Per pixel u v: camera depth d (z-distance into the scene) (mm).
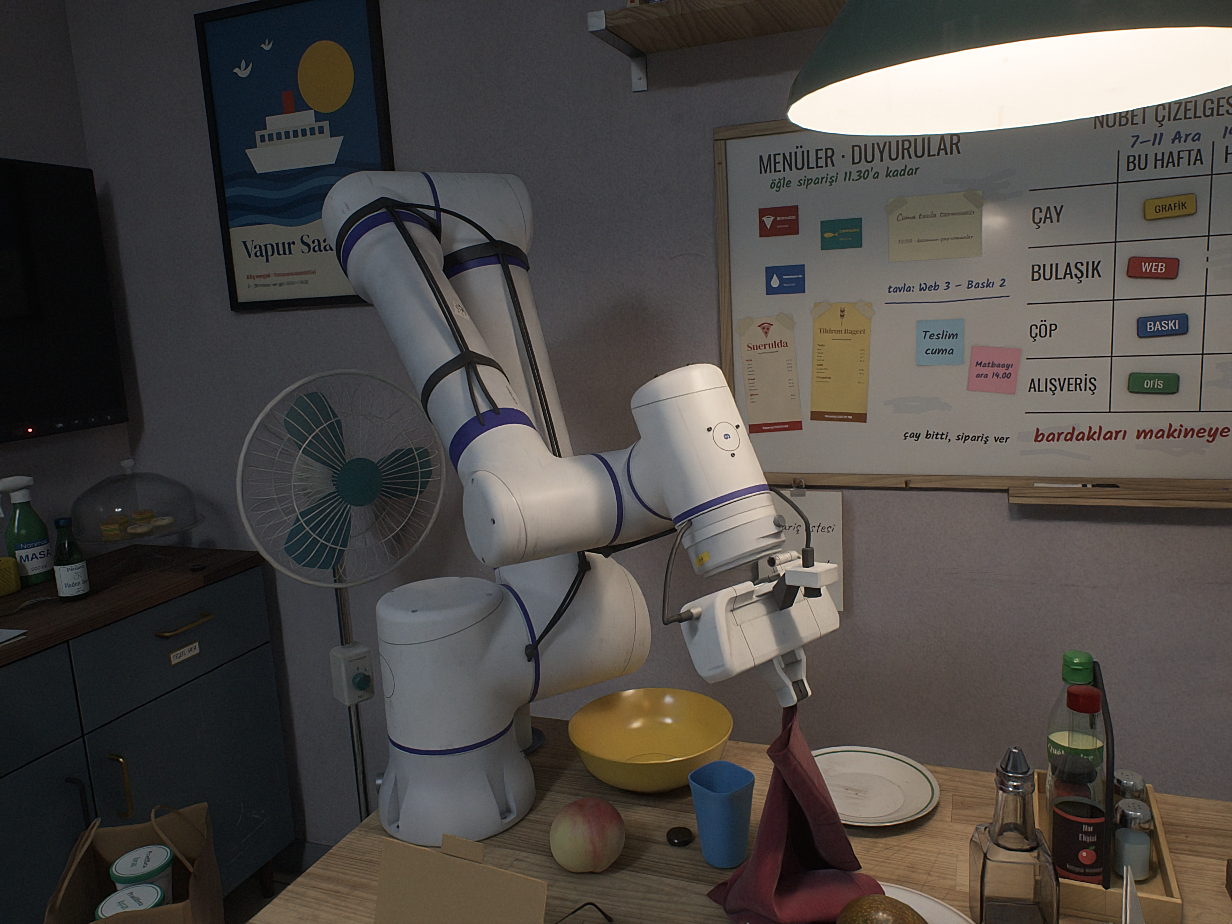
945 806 1135
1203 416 1460
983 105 867
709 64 1647
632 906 981
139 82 2104
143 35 2077
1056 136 1464
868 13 633
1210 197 1406
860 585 1716
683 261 1727
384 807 1144
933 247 1557
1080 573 1577
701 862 1051
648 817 1147
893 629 1709
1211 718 1544
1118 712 1595
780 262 1652
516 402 1020
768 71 1613
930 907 887
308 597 2195
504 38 1775
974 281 1544
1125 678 1581
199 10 2012
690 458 881
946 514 1638
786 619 889
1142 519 1528
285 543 2191
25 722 1629
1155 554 1530
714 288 1715
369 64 1873
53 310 2036
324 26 1894
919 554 1668
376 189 1236
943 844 1059
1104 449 1519
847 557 1716
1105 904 914
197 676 1987
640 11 1477
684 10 1452
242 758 2110
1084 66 813
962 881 992
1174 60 759
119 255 2216
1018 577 1614
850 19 652
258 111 1988
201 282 2142
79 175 2091
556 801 1196
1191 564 1514
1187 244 1427
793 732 858
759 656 839
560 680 1179
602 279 1790
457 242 1295
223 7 1988
